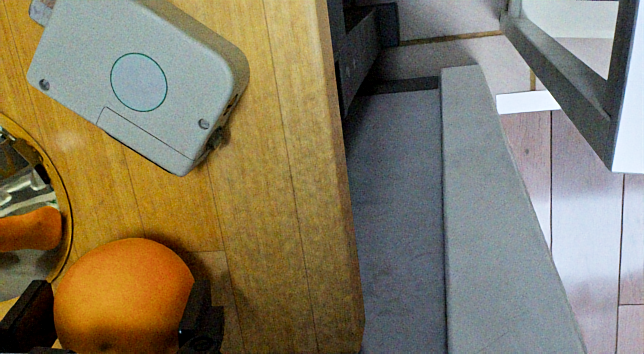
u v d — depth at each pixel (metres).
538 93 1.096
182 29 0.253
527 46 0.727
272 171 0.295
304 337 0.327
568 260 1.205
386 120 0.869
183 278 0.285
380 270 0.453
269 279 0.318
